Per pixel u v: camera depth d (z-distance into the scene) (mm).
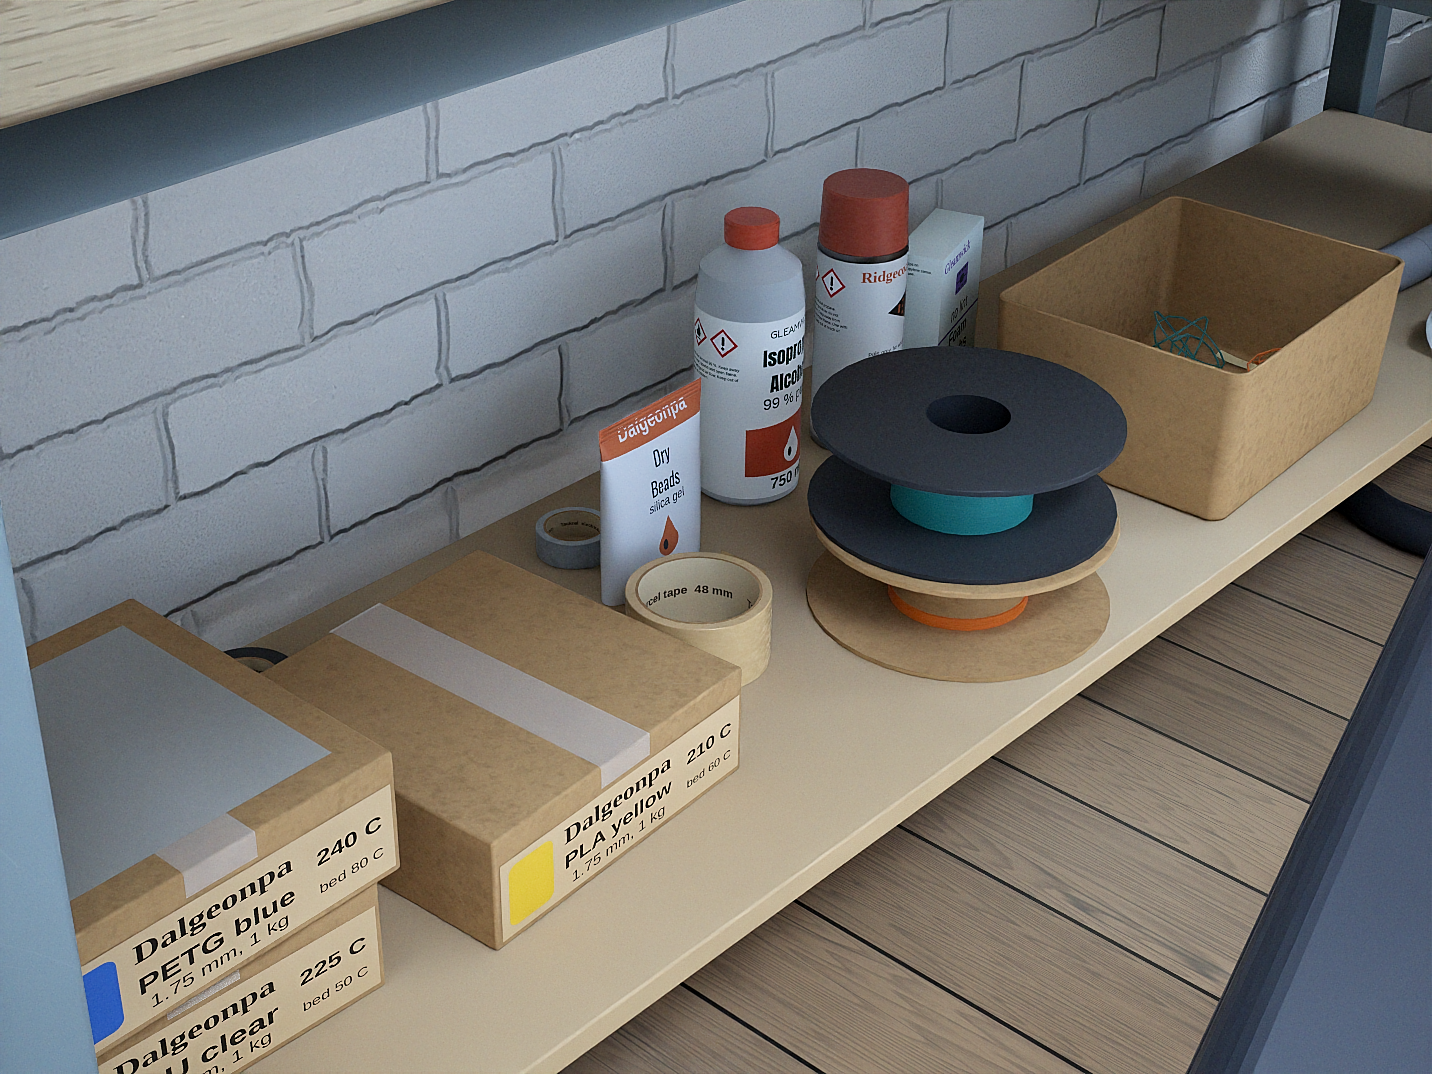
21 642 492
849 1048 1417
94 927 964
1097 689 1768
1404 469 2088
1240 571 1531
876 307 1579
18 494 1302
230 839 1014
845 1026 1434
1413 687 412
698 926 1185
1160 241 1774
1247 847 1599
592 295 1618
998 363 1475
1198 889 1558
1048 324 1575
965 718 1354
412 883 1189
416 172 1445
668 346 1705
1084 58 2005
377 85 517
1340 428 1687
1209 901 1547
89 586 1366
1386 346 1811
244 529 1445
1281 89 2314
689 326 1716
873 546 1391
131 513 1370
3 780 501
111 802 1036
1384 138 2222
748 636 1363
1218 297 1775
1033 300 1640
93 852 1004
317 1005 1108
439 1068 1092
